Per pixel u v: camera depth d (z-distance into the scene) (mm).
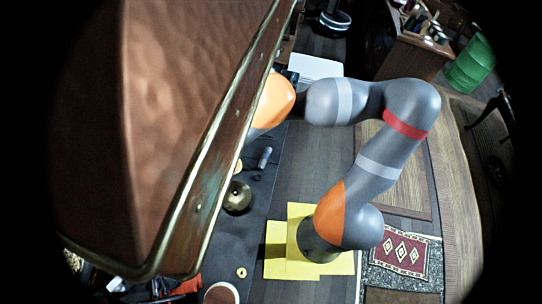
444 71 3363
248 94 196
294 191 1907
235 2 139
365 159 591
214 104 120
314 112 537
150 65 81
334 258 918
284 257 1605
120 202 74
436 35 1900
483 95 3231
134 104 76
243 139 196
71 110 71
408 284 1603
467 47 2771
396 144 524
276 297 1465
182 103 98
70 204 75
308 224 924
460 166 2304
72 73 70
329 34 3292
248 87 188
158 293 483
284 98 496
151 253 79
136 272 74
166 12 87
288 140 2185
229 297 617
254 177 954
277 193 1877
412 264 1679
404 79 520
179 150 96
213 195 158
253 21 163
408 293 1553
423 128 485
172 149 92
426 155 2321
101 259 74
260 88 232
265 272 1534
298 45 3087
